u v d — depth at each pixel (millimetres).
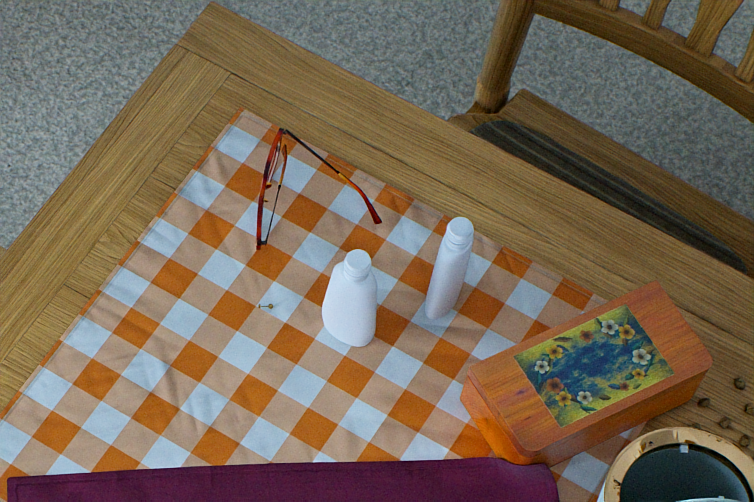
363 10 2753
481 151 1748
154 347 1657
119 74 2703
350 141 1753
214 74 1785
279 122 1762
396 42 2728
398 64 2711
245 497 1593
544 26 2741
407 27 2740
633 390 1564
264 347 1657
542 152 2072
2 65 2709
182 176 1735
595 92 2691
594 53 2721
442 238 1706
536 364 1574
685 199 2082
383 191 1727
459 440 1618
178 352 1655
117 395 1636
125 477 1601
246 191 1727
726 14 1872
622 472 1452
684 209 2077
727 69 1923
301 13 2750
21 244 1704
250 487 1597
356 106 1770
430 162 1743
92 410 1630
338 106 1770
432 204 1723
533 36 2733
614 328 1589
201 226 1711
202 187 1729
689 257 1699
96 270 1692
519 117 2129
